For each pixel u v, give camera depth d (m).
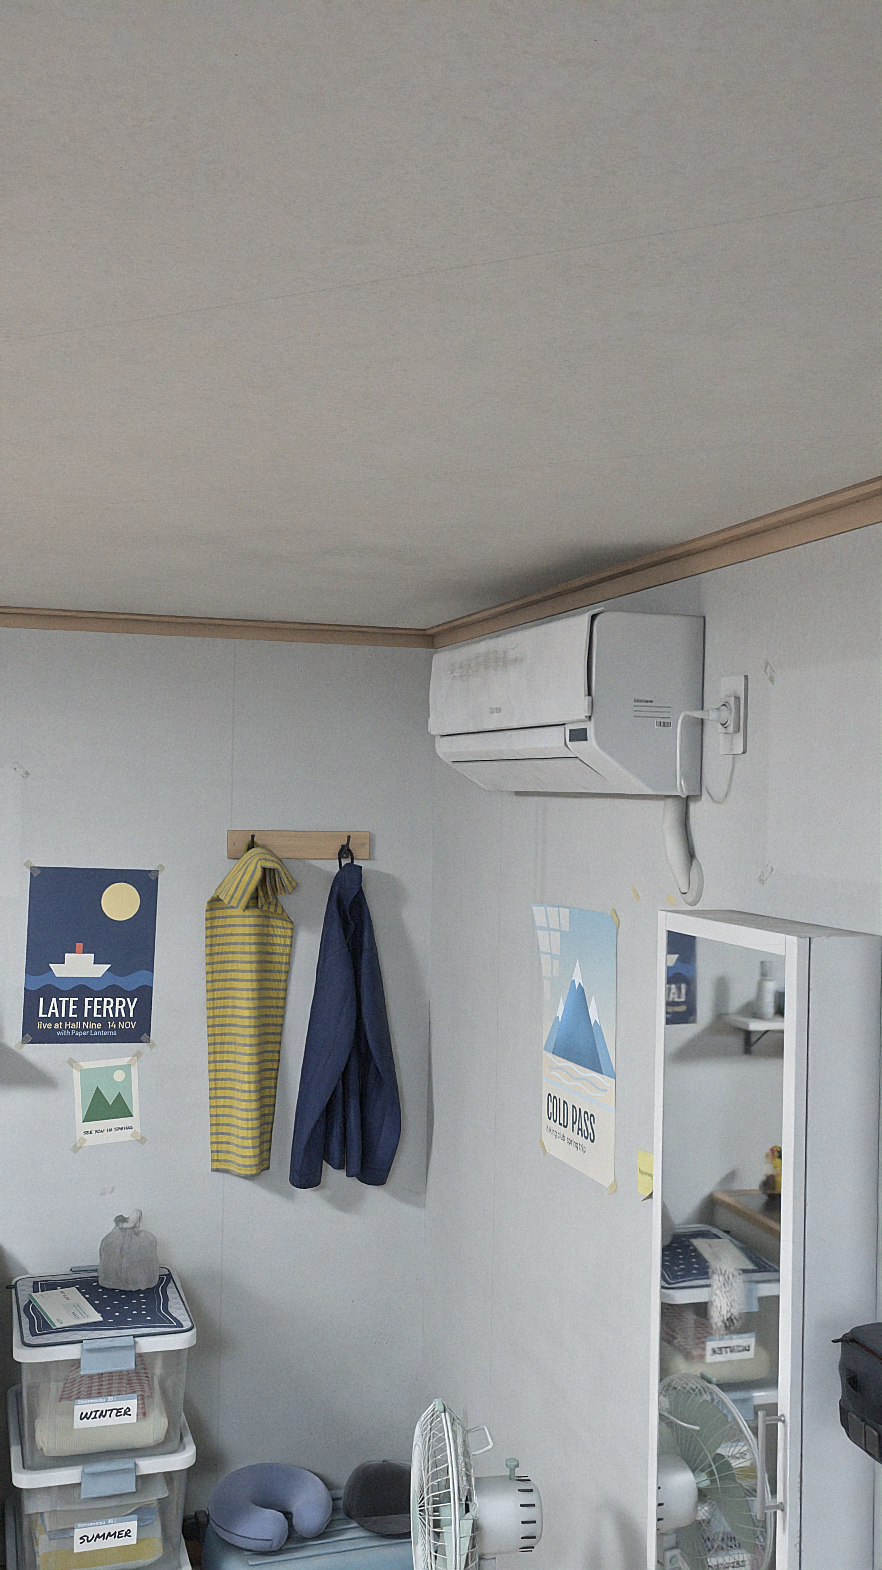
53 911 3.529
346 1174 3.636
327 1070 3.569
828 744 2.042
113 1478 3.041
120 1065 3.577
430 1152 3.772
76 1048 3.548
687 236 1.076
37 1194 3.525
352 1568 3.224
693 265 1.135
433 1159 3.746
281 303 1.242
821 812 2.055
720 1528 2.045
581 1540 2.810
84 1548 3.053
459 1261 3.533
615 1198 2.687
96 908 3.558
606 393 1.501
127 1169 3.586
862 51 0.808
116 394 1.545
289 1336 3.706
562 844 2.960
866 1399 1.782
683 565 2.445
